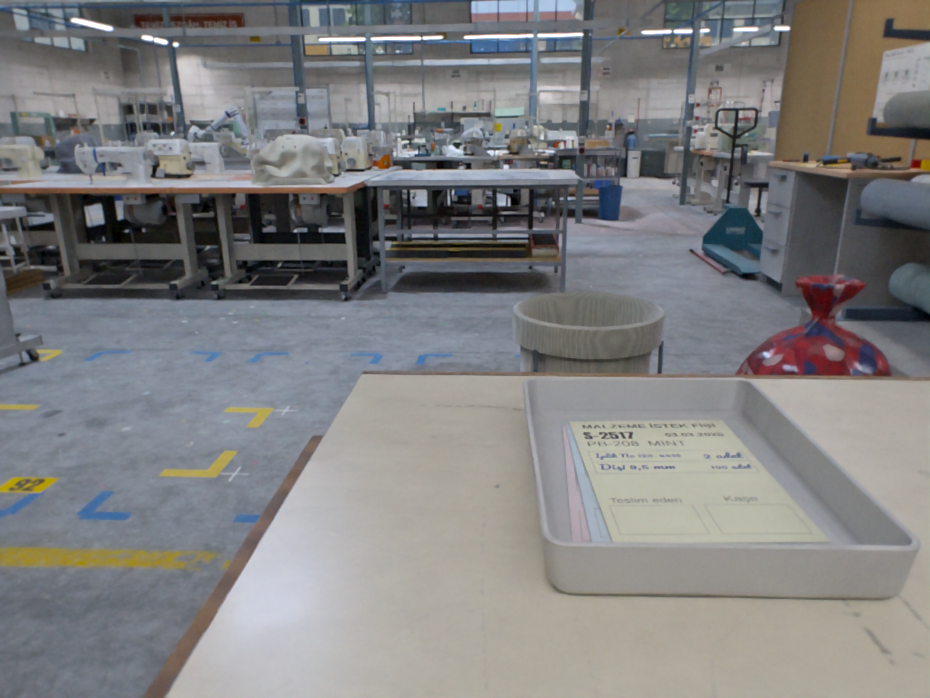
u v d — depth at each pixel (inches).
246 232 247.14
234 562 15.52
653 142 601.41
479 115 603.69
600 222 331.38
